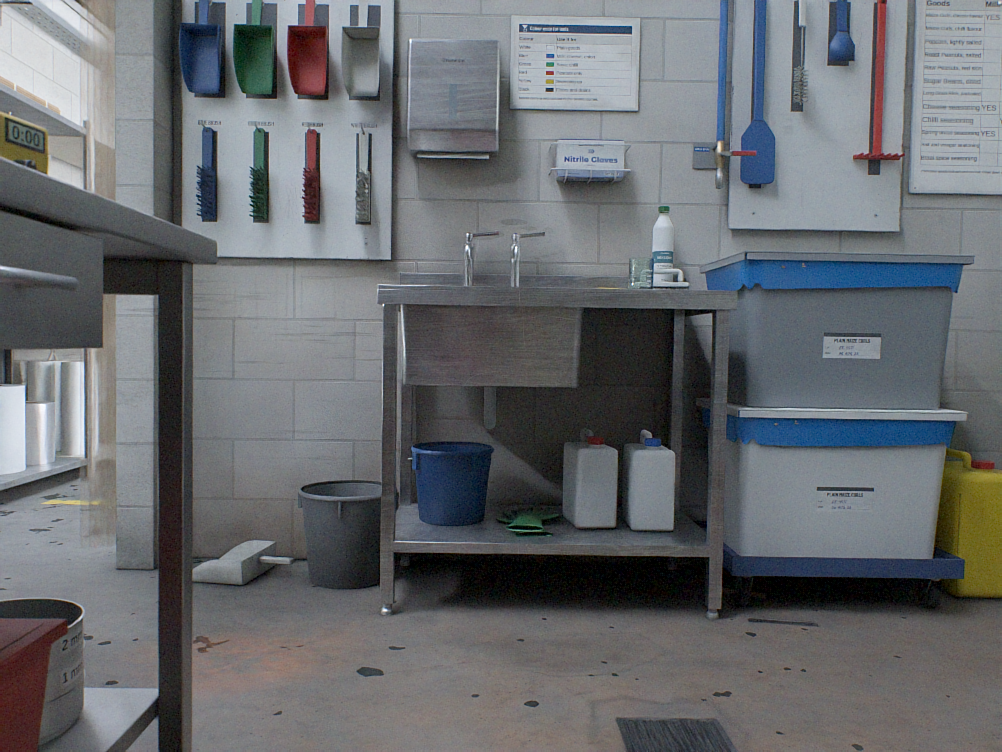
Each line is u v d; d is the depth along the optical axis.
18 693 0.826
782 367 2.176
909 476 2.188
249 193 2.556
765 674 1.767
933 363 2.184
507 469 2.629
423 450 2.283
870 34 2.549
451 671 1.755
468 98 2.452
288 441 2.621
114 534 2.931
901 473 2.187
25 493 3.672
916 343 2.178
